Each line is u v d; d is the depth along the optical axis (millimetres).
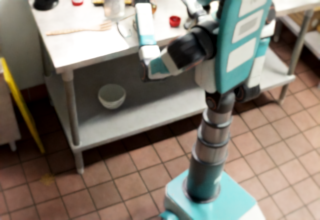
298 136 2757
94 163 2571
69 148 2641
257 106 2931
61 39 1962
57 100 2550
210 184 2066
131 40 1971
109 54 1918
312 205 2398
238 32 1453
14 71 2664
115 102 2465
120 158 2603
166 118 2486
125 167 2560
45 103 2882
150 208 2376
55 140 2675
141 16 1841
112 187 2462
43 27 2020
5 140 2432
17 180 2459
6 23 2412
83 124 2434
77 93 2595
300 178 2530
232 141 2721
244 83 1785
